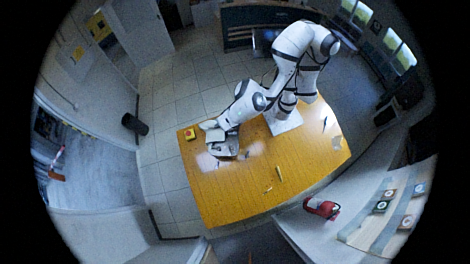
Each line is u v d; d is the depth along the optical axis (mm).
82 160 1528
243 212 739
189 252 804
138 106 1931
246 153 881
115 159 1587
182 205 1389
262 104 429
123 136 1351
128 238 656
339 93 1960
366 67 2443
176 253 774
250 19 1686
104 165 1535
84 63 516
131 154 1626
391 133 1040
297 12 1596
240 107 450
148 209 1286
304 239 585
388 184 395
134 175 1509
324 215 651
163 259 623
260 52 2016
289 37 325
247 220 1321
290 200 1386
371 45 1901
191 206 1389
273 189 788
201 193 788
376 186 531
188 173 837
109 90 1149
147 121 1821
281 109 838
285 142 900
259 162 857
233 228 1284
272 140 909
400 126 845
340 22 2611
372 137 1610
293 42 327
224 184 810
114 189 1394
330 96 1927
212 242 1205
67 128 1916
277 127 924
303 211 1043
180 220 1311
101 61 912
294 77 610
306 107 1000
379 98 1966
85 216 308
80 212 304
